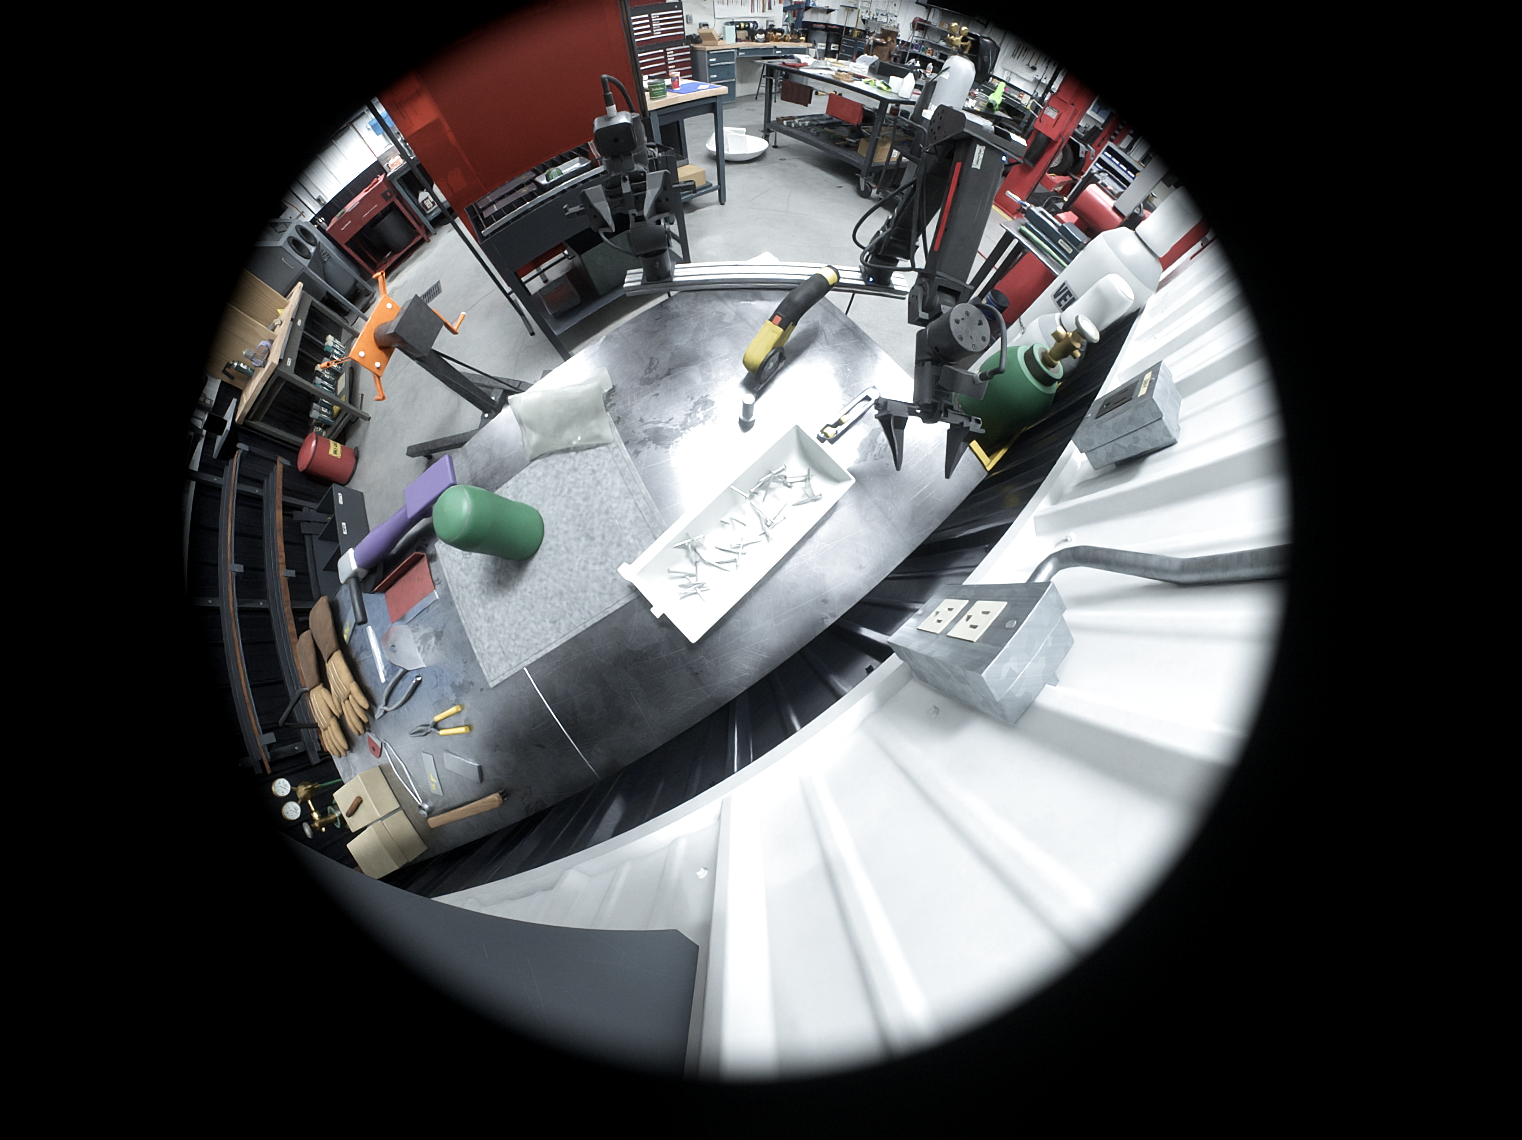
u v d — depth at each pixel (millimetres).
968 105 1157
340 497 1261
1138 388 174
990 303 1180
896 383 553
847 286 585
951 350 318
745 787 249
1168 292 346
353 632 462
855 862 125
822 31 2742
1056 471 318
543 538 498
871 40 1087
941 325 310
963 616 181
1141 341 344
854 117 1326
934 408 384
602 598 480
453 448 1410
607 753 436
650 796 358
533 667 462
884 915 84
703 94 1016
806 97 1388
